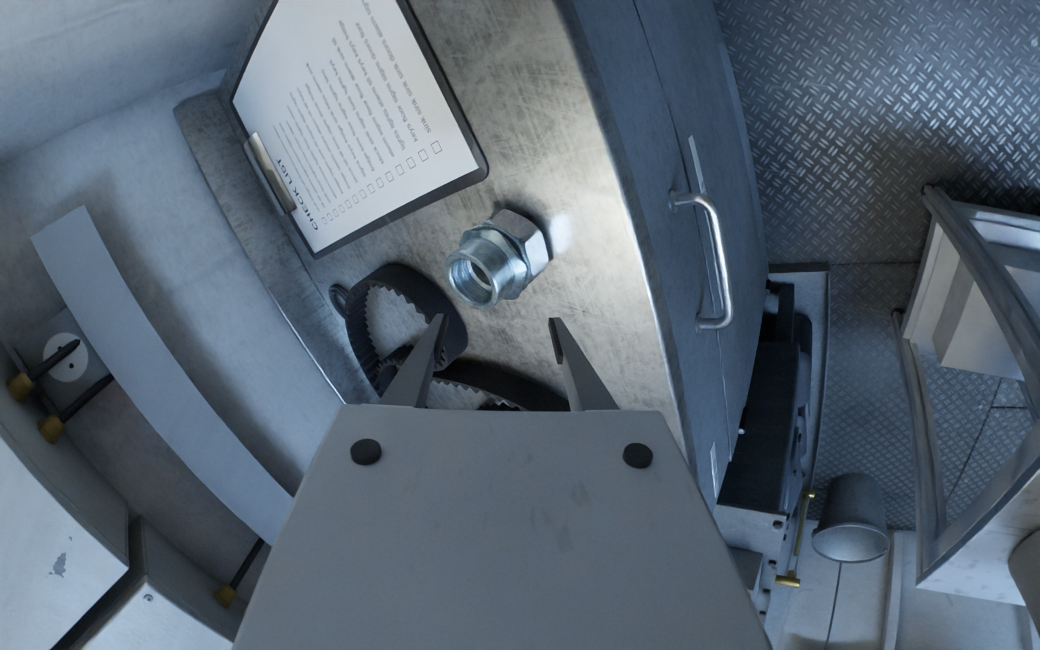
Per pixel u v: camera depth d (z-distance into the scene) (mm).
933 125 549
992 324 485
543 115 205
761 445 580
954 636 683
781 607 1142
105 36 190
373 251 376
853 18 538
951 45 439
